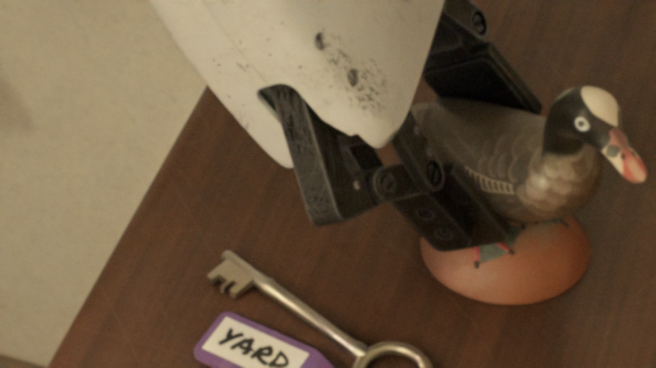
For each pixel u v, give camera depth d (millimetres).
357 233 671
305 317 637
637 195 687
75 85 1282
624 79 732
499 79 649
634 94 726
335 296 650
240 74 563
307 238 669
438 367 628
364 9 570
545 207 606
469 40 644
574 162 601
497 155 616
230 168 694
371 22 573
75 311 1482
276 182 689
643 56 742
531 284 646
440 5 612
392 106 579
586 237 666
